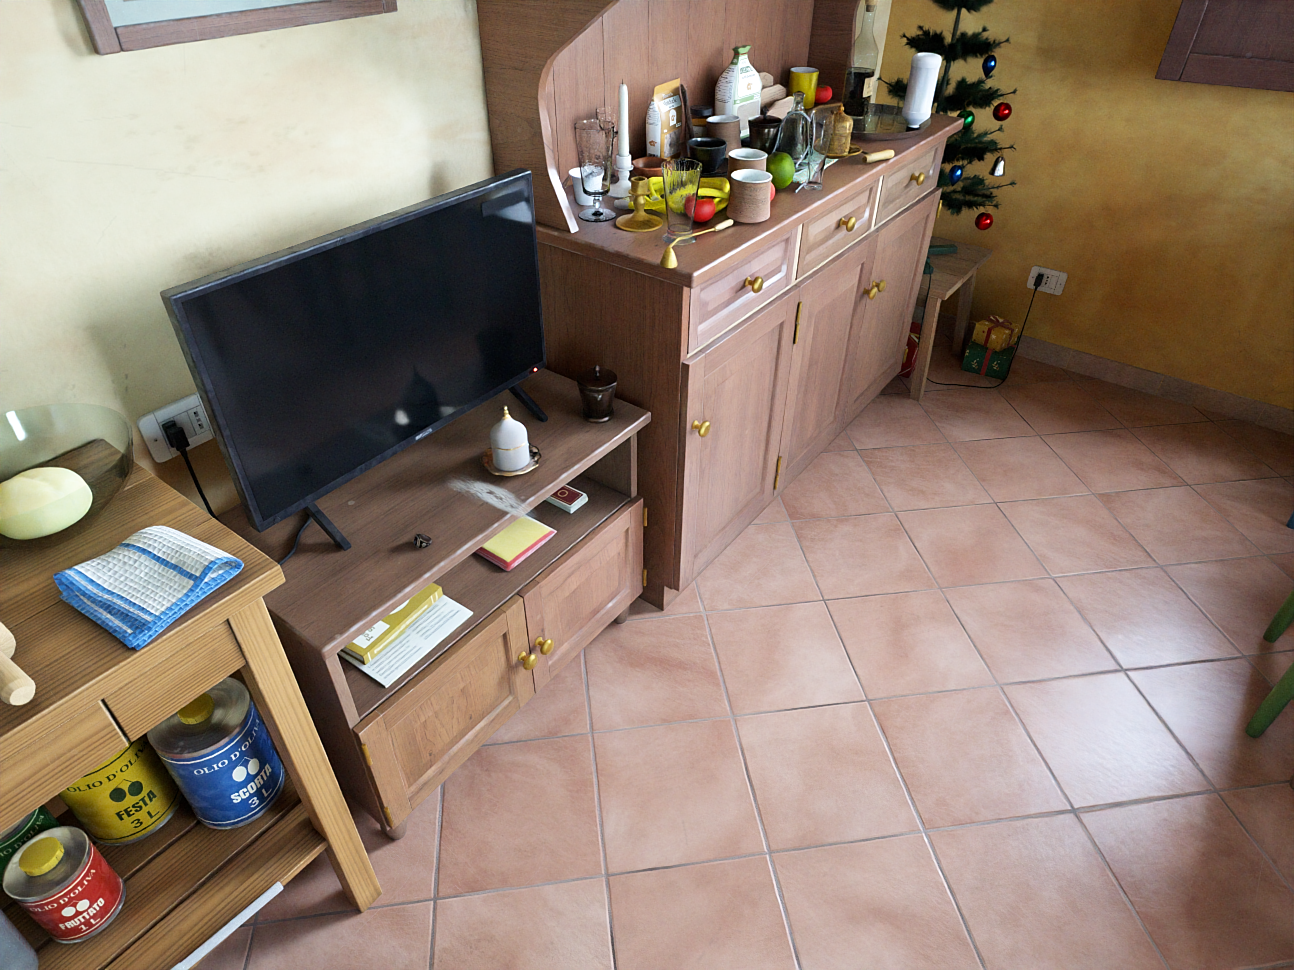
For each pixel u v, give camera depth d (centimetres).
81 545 98.1
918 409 271.3
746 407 180.5
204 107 111.9
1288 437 259.2
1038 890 145.0
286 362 114.1
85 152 102.6
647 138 183.1
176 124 109.8
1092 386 283.7
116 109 103.6
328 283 114.8
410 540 128.9
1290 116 223.5
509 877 146.4
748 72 197.3
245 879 122.0
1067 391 281.0
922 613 198.0
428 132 142.7
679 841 151.9
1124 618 197.0
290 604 117.8
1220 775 163.4
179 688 93.6
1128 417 268.1
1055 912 142.0
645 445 170.3
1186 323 263.5
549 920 140.5
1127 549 216.7
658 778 162.2
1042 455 250.7
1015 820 155.5
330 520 132.7
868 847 151.1
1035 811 157.0
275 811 130.7
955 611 198.6
